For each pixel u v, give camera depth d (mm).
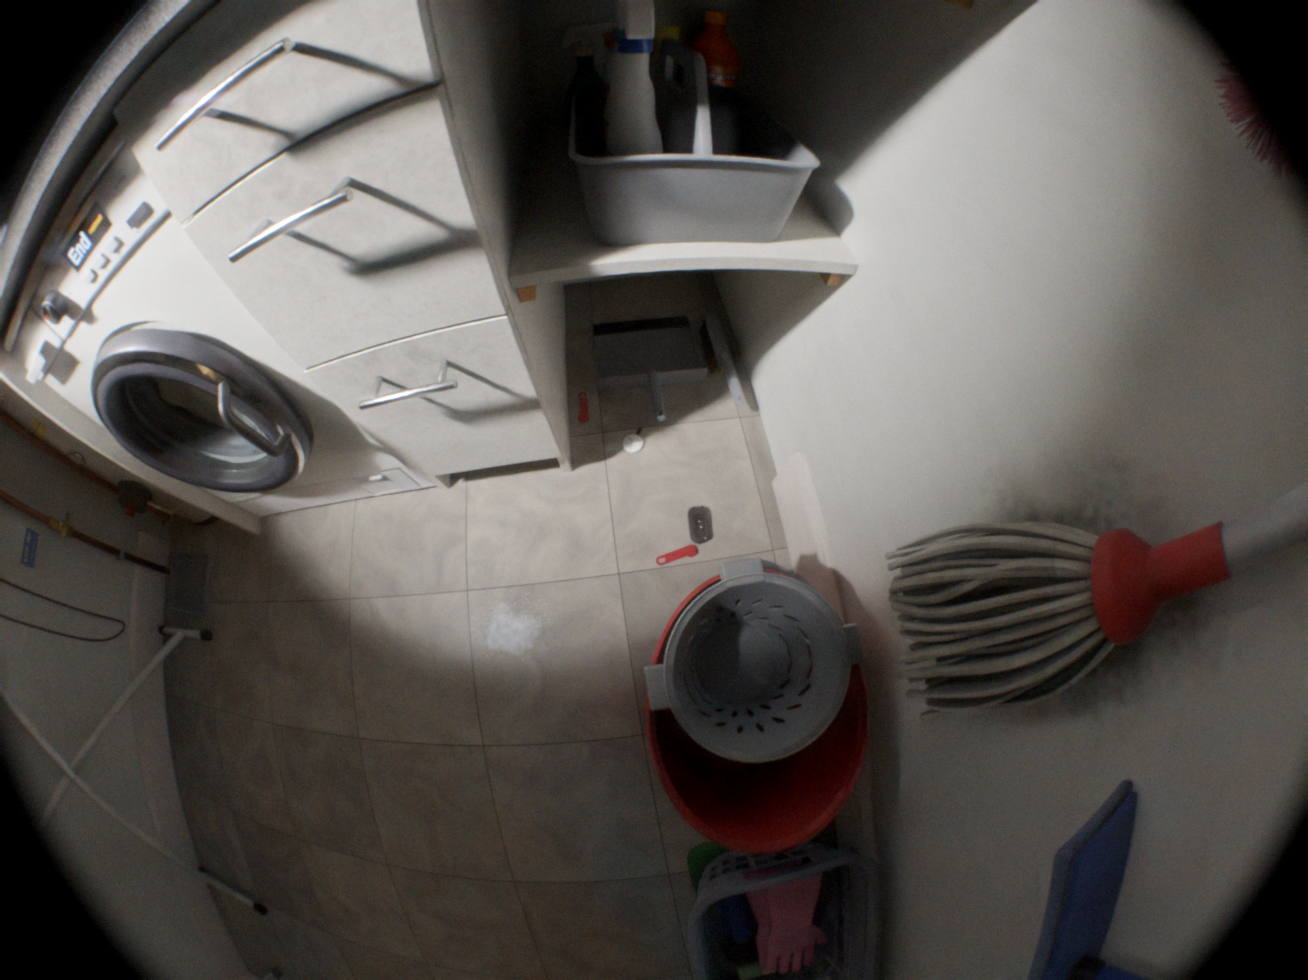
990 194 199
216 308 227
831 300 503
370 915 400
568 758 610
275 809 458
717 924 464
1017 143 148
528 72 417
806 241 423
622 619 708
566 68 458
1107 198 101
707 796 480
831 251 420
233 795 434
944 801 320
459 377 452
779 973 390
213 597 623
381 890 439
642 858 543
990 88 137
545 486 791
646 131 285
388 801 533
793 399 694
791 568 755
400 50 111
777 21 335
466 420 540
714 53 389
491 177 295
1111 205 101
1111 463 161
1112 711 142
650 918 489
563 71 463
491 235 310
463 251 292
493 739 611
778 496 790
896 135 268
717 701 517
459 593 704
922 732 385
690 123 296
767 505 800
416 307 334
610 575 735
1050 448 217
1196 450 91
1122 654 145
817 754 490
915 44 171
